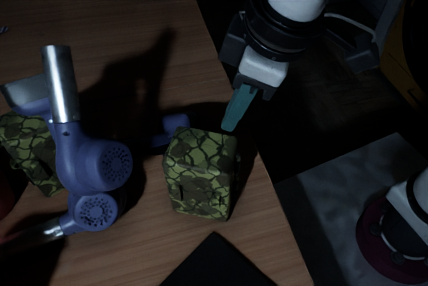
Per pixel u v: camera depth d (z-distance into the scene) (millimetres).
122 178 436
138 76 780
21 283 487
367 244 640
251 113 1774
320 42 2186
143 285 486
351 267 651
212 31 2256
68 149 415
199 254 506
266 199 578
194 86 760
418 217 526
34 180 527
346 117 1761
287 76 1967
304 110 1791
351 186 768
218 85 763
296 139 1663
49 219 551
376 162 811
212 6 2461
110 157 420
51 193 569
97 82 766
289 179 778
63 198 576
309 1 234
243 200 576
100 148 410
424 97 1648
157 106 719
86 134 435
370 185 770
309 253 668
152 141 524
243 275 487
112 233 536
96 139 428
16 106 430
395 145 845
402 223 579
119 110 710
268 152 1610
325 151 1617
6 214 549
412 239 575
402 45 1722
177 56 830
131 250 519
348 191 759
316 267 651
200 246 514
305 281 492
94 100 729
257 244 527
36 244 496
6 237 494
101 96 737
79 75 781
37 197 576
